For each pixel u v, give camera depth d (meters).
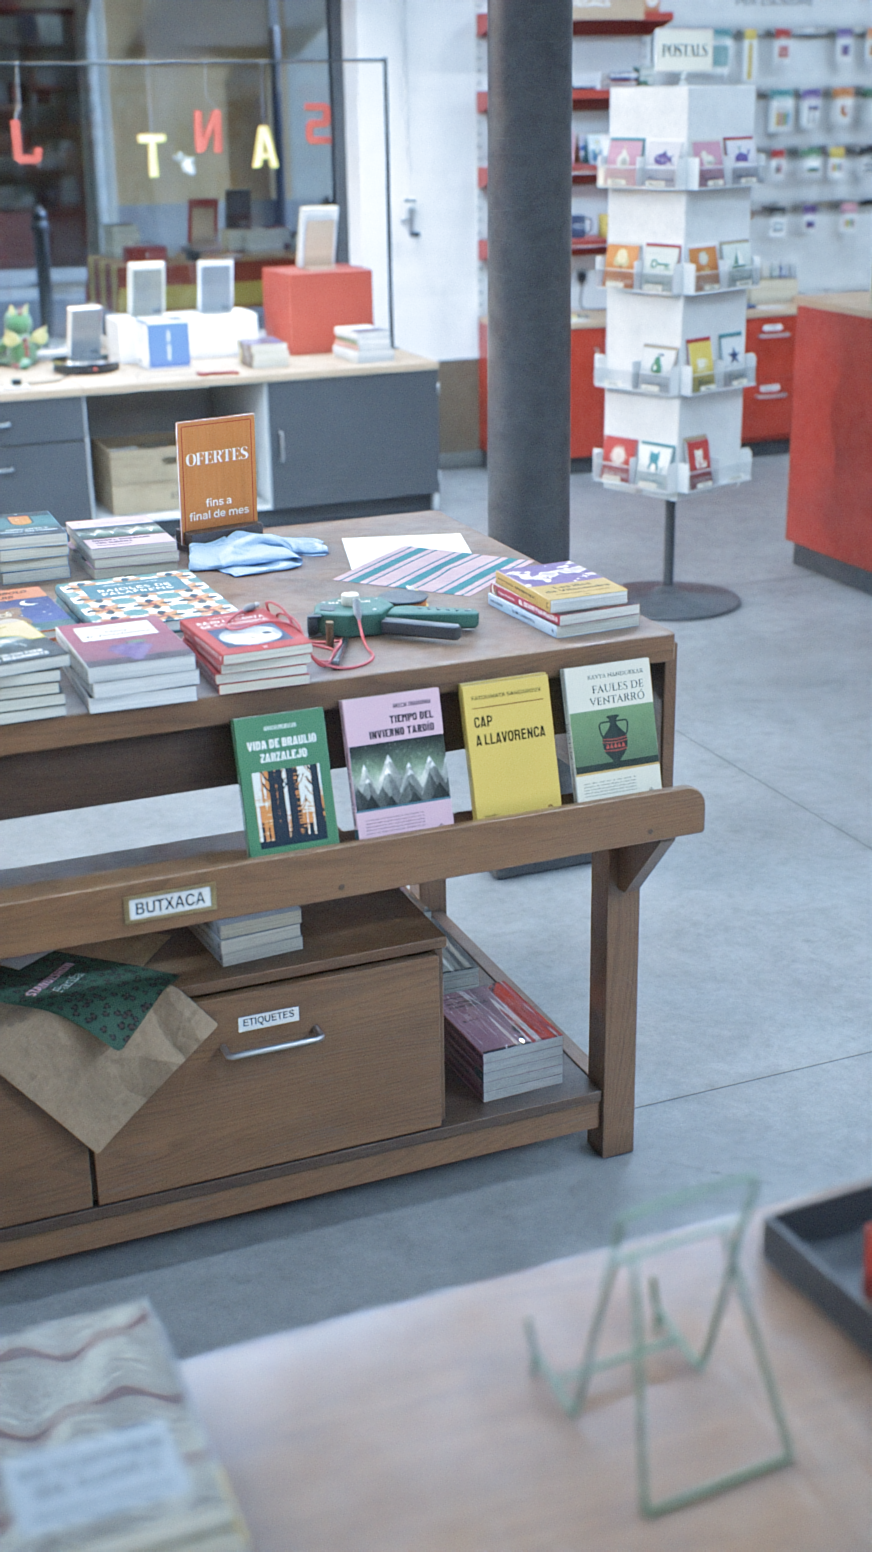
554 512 3.857
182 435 3.105
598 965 2.893
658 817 2.618
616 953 2.866
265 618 2.570
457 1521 1.036
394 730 2.525
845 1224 1.284
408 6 7.566
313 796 2.489
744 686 5.287
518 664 2.600
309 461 7.166
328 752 2.569
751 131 5.612
